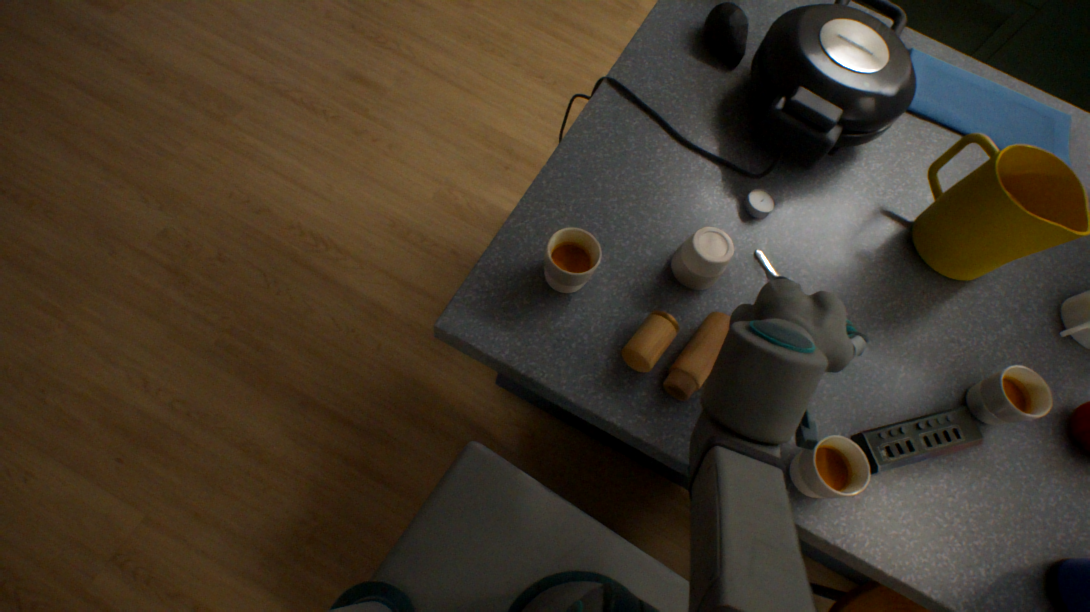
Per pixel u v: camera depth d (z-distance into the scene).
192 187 1.767
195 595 1.353
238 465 1.476
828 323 0.585
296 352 1.610
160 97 1.879
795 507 0.681
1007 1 1.967
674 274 0.782
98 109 1.831
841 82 0.808
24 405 1.465
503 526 0.643
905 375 0.771
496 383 1.640
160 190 1.749
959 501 0.711
